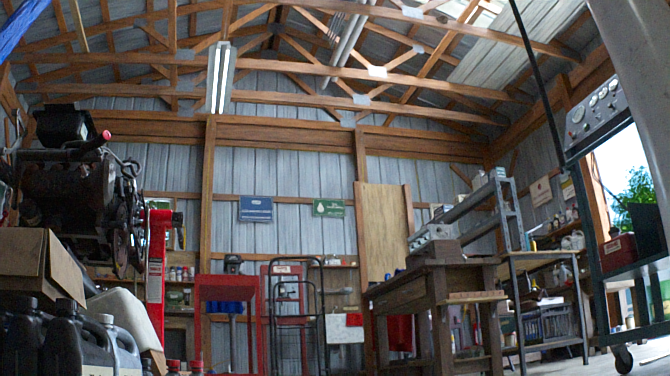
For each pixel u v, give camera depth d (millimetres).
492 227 3570
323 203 6559
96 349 792
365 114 7229
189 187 6170
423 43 6338
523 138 6741
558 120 5990
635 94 429
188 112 6462
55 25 4763
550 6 4691
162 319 1577
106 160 1409
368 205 4521
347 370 5856
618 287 4159
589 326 4227
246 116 6682
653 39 405
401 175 7099
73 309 751
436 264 2990
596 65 5154
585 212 1922
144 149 6178
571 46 5507
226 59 4368
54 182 1439
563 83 5626
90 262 1709
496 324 3004
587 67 5321
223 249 6006
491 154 7594
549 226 5830
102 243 1578
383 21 6162
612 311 4632
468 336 6456
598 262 1825
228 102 5122
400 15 4763
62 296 928
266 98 6109
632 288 4291
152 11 5346
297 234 6344
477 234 3736
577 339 3022
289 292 5569
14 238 805
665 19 405
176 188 6115
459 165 7461
